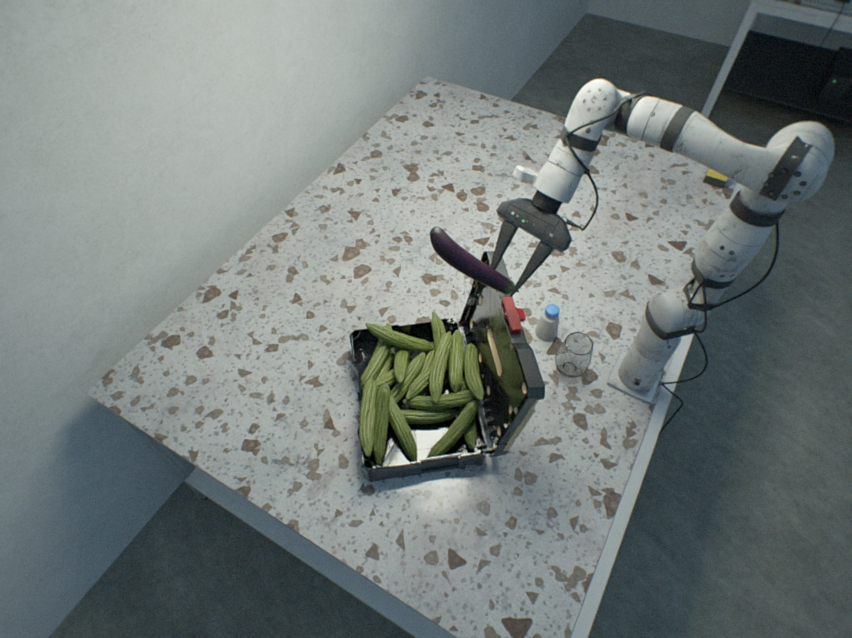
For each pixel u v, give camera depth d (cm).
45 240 125.3
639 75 388.6
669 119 86.3
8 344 127.7
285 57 168.4
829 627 181.3
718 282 103.6
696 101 368.3
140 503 195.5
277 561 195.2
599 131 91.5
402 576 114.4
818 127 80.4
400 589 112.9
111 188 134.6
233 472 128.3
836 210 302.7
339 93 199.9
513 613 110.1
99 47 118.3
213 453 131.1
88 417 158.0
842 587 188.6
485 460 129.5
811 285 270.3
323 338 151.1
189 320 155.3
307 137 194.0
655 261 167.5
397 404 137.8
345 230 176.7
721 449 219.2
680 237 173.6
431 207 183.0
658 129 87.4
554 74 390.4
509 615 109.9
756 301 264.5
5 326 125.3
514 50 338.3
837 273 274.9
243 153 169.4
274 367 145.6
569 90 377.7
